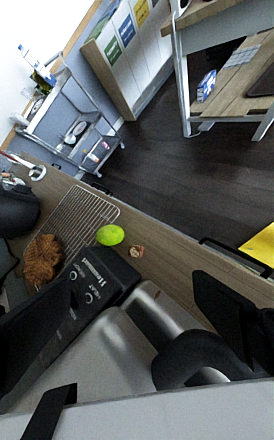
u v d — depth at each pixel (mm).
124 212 249
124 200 1428
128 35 1135
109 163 1753
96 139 1776
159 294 145
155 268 190
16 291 313
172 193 1170
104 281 144
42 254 290
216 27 556
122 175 1559
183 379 62
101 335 80
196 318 150
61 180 413
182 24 571
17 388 203
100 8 1089
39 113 949
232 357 57
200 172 1100
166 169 1277
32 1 881
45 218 392
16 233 372
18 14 878
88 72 1292
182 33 622
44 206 418
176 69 768
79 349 82
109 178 1662
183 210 1077
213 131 1150
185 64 748
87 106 1467
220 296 55
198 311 151
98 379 71
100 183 1722
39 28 963
